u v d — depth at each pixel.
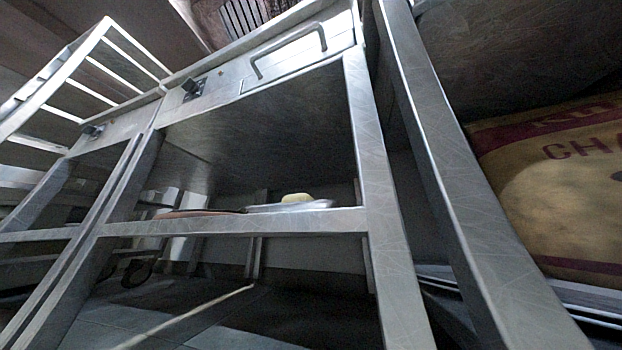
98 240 0.367
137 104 0.615
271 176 0.851
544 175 0.338
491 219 0.137
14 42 2.306
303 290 0.805
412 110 0.200
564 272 0.322
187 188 1.069
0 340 0.331
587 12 0.302
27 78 2.722
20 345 0.306
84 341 0.468
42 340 0.314
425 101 0.196
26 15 1.870
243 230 0.224
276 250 0.939
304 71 0.318
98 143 0.630
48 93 0.731
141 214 1.258
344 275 0.762
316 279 0.802
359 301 0.675
